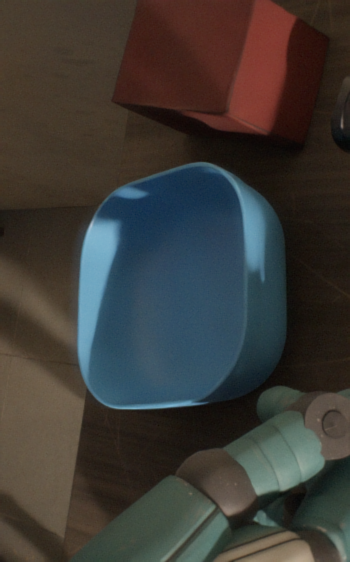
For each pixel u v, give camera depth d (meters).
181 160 0.441
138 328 0.420
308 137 0.387
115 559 0.203
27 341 1.758
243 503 0.217
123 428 0.435
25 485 1.681
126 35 0.791
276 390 0.288
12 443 1.732
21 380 1.748
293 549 0.211
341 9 0.387
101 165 1.333
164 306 0.420
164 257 0.425
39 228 1.797
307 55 0.379
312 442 0.228
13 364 1.776
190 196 0.400
